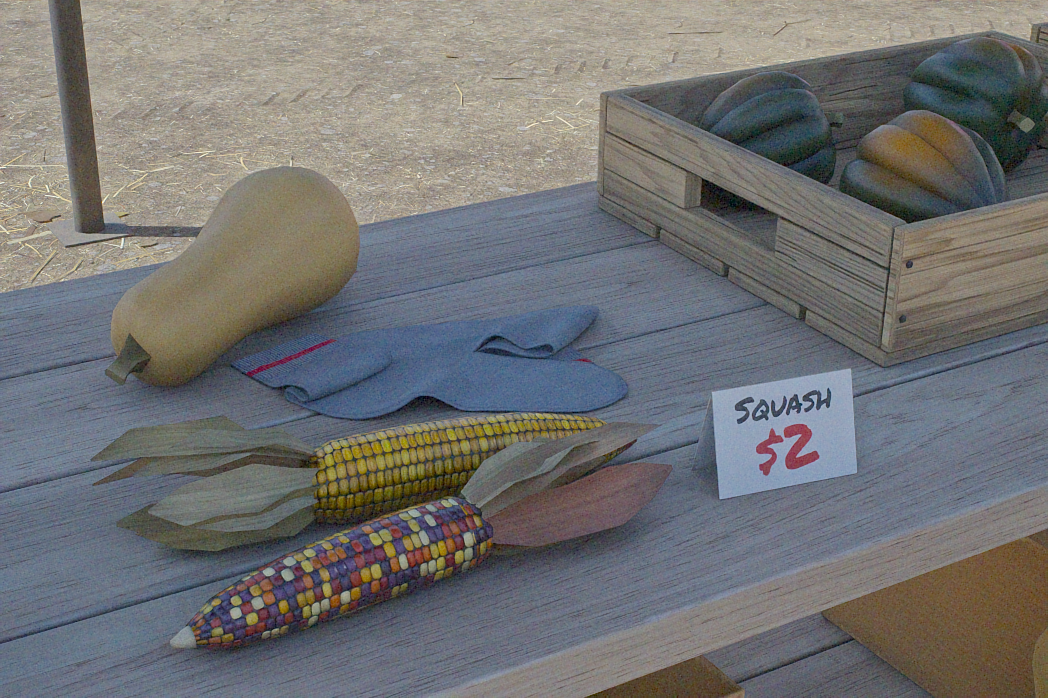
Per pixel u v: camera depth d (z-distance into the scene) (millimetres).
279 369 1046
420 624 792
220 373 1045
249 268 1038
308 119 3900
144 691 741
